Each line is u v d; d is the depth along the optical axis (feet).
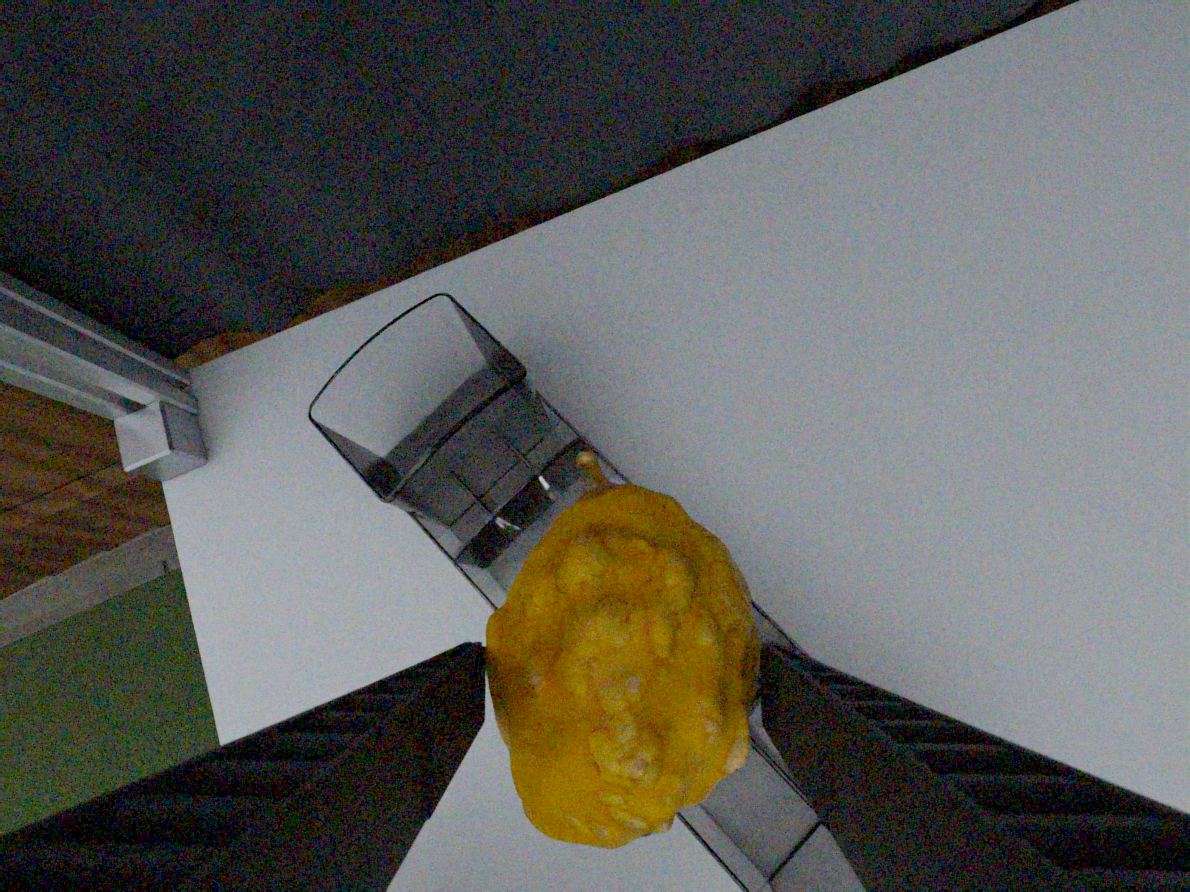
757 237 1.086
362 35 0.729
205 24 0.646
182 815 0.191
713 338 1.044
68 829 0.182
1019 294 1.020
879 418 0.986
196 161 0.795
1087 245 1.032
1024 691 0.869
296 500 1.031
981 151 1.093
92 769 3.859
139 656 4.018
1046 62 1.129
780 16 0.925
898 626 0.905
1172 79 1.099
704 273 1.077
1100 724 0.851
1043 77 1.122
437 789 0.327
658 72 0.940
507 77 0.855
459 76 0.829
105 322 0.971
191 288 0.969
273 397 1.083
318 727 0.280
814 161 1.116
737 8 0.899
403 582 0.981
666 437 1.007
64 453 2.636
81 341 0.902
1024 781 0.208
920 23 1.087
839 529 0.947
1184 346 0.976
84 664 4.034
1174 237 1.023
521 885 0.859
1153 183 1.051
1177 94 1.091
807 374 1.014
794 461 0.979
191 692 3.931
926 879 0.210
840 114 1.137
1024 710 0.863
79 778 3.852
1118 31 1.134
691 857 0.851
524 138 0.965
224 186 0.846
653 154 1.112
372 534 1.005
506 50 0.816
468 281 1.111
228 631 0.984
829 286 1.051
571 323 1.073
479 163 0.987
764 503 0.966
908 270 1.047
